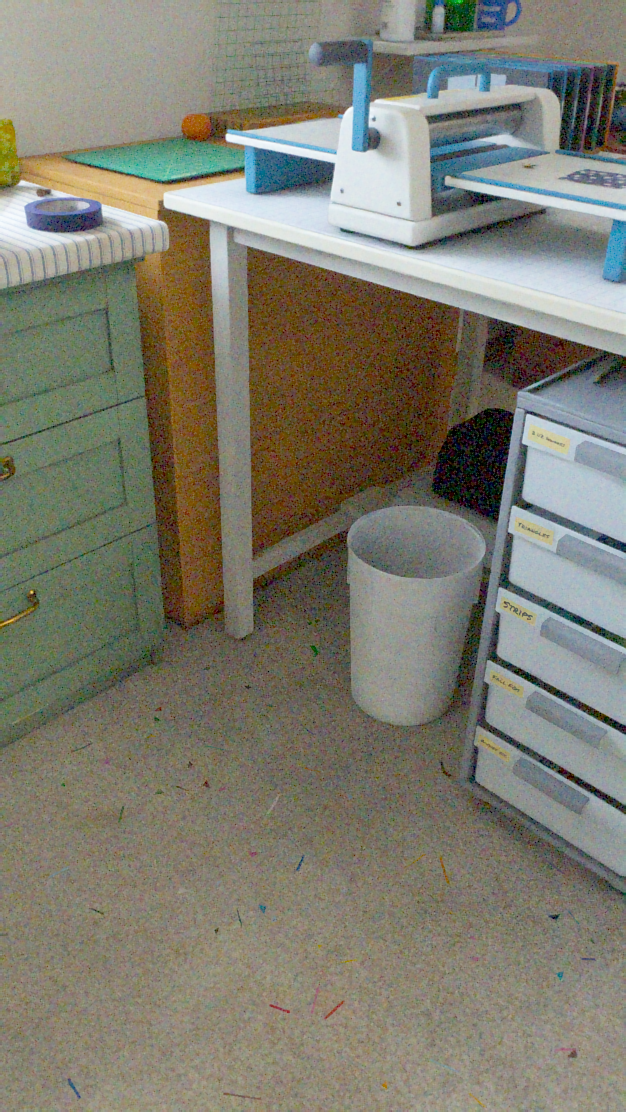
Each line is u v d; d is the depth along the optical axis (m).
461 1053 1.257
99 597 1.709
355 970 1.357
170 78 2.006
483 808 1.619
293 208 1.428
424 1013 1.304
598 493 1.171
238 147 1.948
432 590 1.591
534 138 1.375
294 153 1.364
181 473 1.823
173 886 1.472
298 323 1.895
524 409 1.197
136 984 1.332
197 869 1.500
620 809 1.498
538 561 1.281
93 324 1.465
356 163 1.230
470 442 2.041
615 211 1.062
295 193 1.516
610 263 1.121
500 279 1.137
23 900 1.446
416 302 2.156
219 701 1.836
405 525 1.795
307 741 1.748
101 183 1.627
